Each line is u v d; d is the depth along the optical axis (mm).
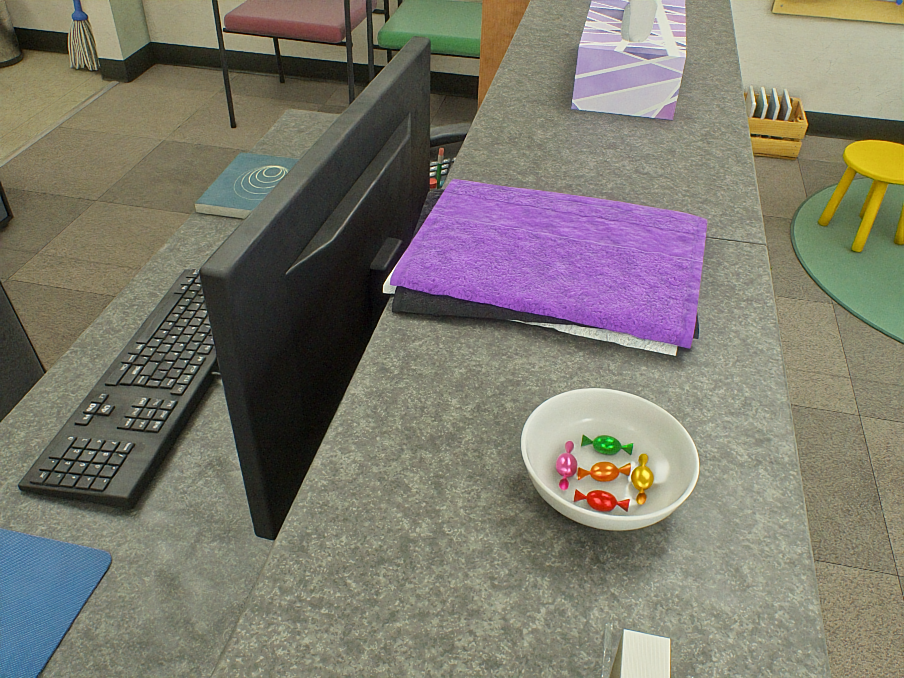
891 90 3246
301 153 1590
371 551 482
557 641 439
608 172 857
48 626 796
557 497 471
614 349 631
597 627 446
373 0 3272
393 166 833
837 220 2869
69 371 1087
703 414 577
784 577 474
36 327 2323
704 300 684
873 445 2032
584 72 950
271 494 730
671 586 467
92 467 929
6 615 804
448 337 638
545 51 1129
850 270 2626
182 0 3666
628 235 714
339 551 481
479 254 687
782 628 448
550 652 434
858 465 1979
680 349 633
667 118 962
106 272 2541
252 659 428
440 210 742
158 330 1128
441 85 3643
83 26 3659
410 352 623
